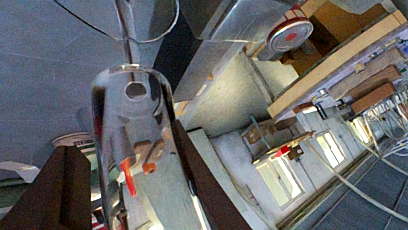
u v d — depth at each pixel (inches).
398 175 288.35
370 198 215.78
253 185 171.71
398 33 45.50
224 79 91.41
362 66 54.40
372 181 254.82
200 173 2.42
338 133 295.80
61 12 10.38
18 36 10.61
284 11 10.66
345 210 199.98
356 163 299.35
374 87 61.29
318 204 188.18
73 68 12.88
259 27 11.01
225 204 2.20
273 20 11.02
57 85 13.39
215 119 130.00
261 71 105.31
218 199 2.22
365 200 222.21
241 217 2.13
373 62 58.04
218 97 104.77
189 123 111.03
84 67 13.15
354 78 62.37
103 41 12.32
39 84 12.90
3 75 11.83
